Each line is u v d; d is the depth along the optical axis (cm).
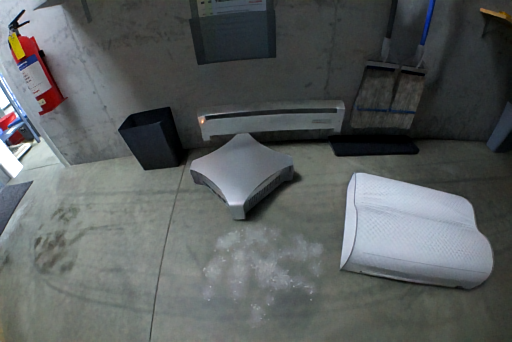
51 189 103.5
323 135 116.6
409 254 52.8
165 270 69.8
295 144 115.6
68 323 51.7
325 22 69.5
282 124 102.6
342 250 68.2
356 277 64.7
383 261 55.3
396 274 57.9
